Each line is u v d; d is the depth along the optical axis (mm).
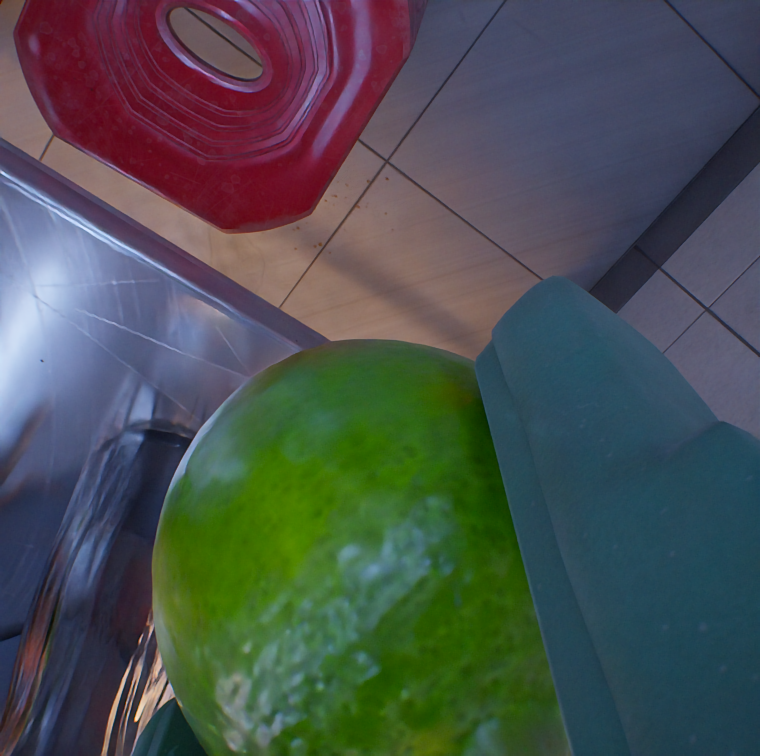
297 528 62
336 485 63
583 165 1123
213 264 1149
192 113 620
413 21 653
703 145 1124
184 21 984
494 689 59
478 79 1051
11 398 399
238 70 1019
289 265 1160
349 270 1173
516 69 1049
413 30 656
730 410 850
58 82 598
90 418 409
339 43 602
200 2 580
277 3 587
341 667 58
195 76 607
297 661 59
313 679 58
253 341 395
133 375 398
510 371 59
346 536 60
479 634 58
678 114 1099
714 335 934
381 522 60
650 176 1141
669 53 1056
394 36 604
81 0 573
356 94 622
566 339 55
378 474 63
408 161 1098
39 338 383
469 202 1136
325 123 633
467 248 1172
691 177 1147
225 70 1017
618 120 1095
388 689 57
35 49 585
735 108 1102
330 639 58
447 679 57
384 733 58
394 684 57
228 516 67
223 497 68
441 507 61
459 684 58
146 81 605
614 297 1160
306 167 648
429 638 57
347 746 58
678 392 55
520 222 1158
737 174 1064
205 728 67
